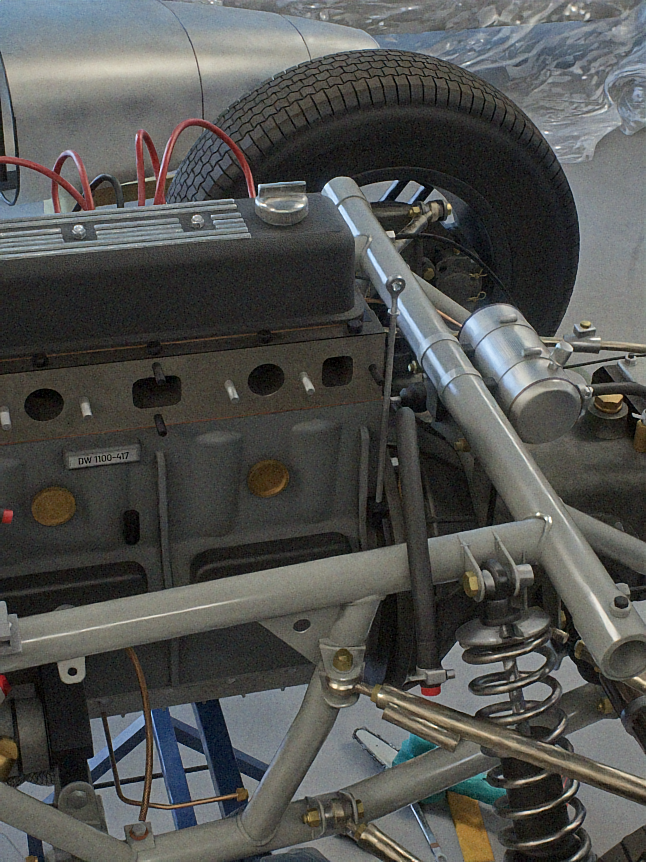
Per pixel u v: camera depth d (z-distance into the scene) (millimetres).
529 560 1203
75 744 1270
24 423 1250
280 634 1189
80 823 1260
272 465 1322
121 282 1228
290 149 1852
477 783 2252
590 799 2313
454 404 1369
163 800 2283
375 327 1299
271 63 3350
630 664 1122
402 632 1381
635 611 1122
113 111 3181
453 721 1147
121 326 1251
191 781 2317
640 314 3574
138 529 1305
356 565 1165
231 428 1304
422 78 1876
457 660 2561
